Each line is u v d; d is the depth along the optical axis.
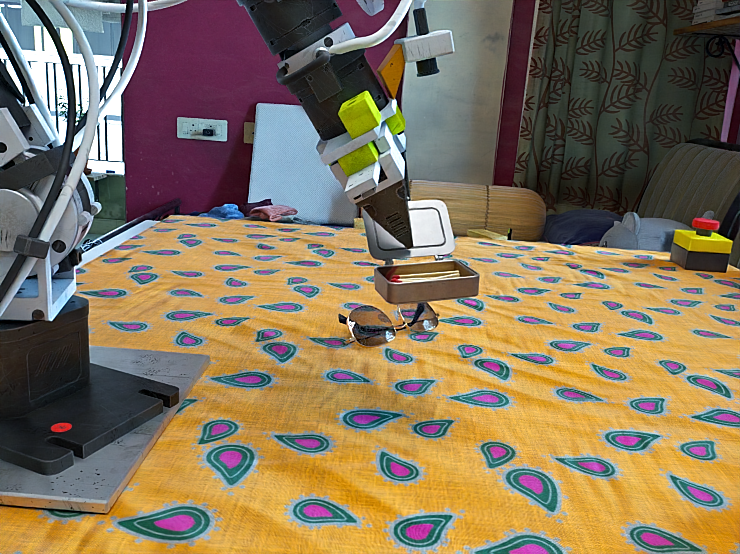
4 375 0.467
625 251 1.251
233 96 2.939
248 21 2.859
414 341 0.732
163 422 0.509
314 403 0.575
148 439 0.482
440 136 2.908
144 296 0.814
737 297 0.996
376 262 1.047
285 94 2.930
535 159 2.909
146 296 0.814
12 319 0.471
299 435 0.521
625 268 1.122
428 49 0.488
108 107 0.562
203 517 0.417
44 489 0.417
